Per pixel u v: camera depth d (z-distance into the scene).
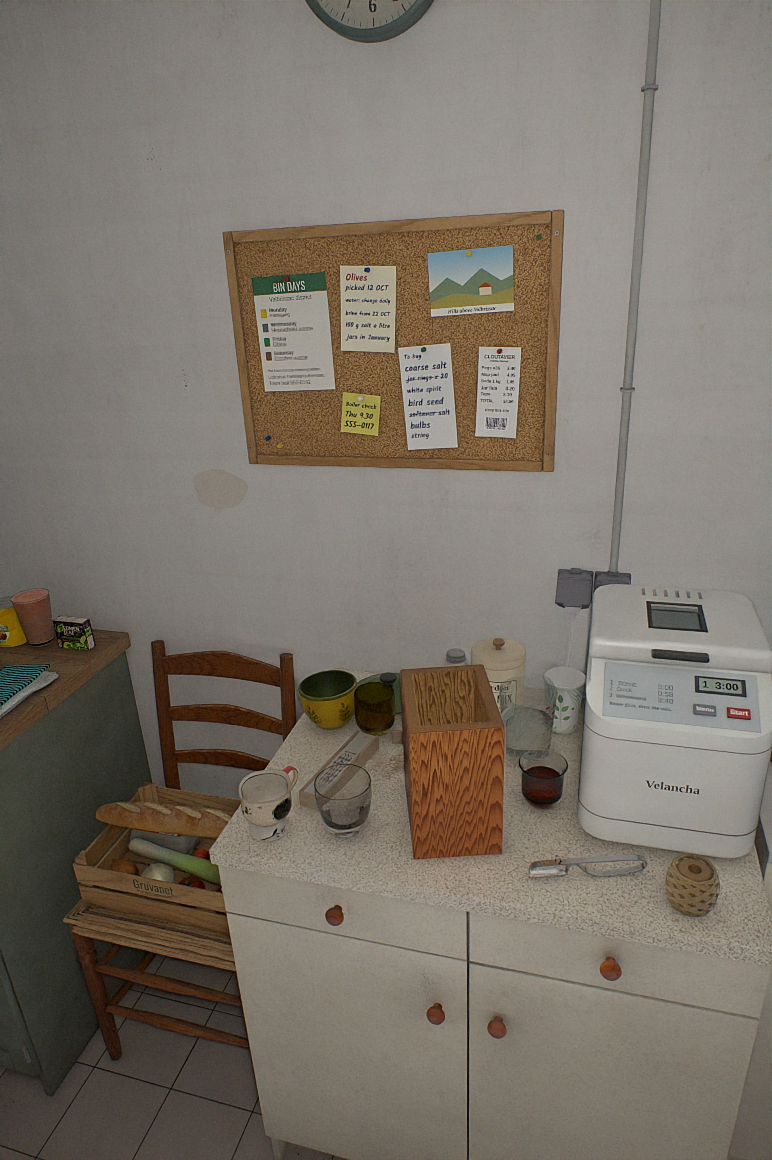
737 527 1.341
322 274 1.358
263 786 1.221
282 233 1.345
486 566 1.503
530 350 1.312
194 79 1.299
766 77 1.084
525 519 1.443
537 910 1.033
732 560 1.366
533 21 1.134
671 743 1.037
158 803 1.649
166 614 1.774
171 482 1.629
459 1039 1.204
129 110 1.349
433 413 1.399
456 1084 1.250
